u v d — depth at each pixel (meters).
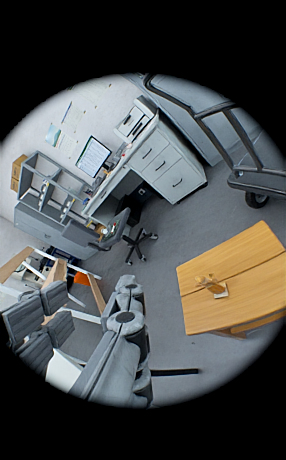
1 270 0.972
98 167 1.893
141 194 2.397
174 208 1.657
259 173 0.645
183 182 1.380
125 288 0.089
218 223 1.078
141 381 0.053
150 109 1.182
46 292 0.099
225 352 0.642
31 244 3.796
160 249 1.489
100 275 2.430
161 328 1.018
